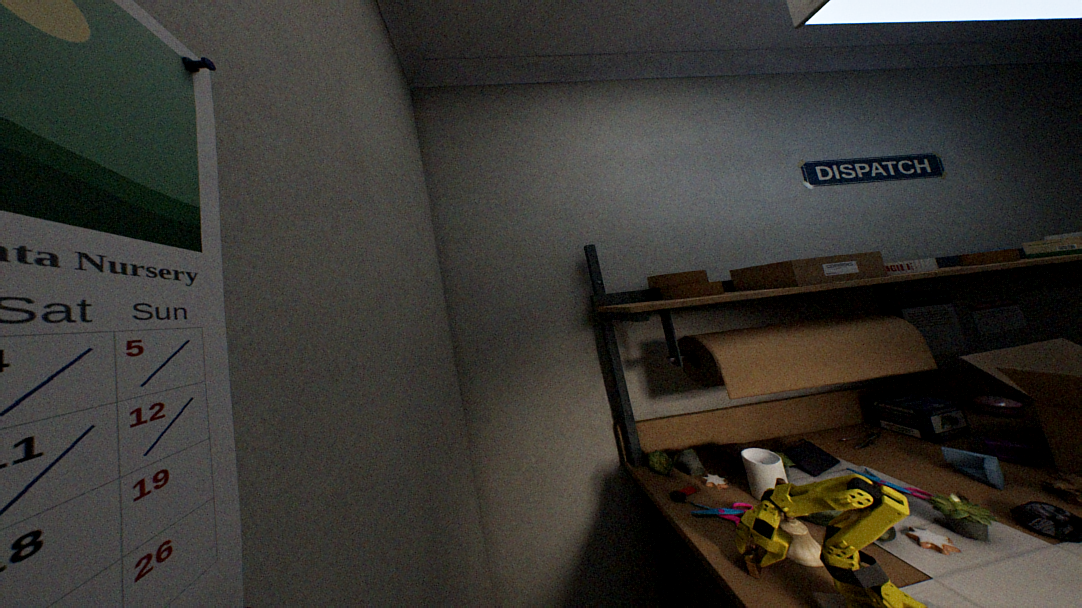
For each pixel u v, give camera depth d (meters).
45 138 0.117
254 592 0.167
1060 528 0.530
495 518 0.906
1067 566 0.483
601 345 0.999
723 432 0.965
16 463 0.095
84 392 0.113
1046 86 1.301
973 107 1.254
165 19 0.177
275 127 0.262
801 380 0.734
